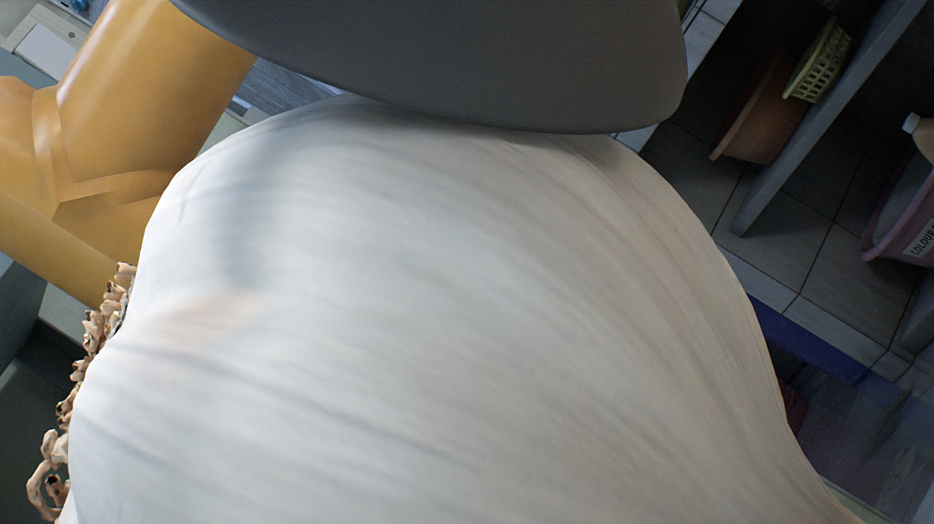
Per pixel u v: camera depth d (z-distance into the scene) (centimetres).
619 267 13.6
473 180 13.6
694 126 415.6
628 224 13.9
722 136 410.7
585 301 13.4
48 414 171.9
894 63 414.6
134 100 105.7
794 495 14.1
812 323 403.3
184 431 13.0
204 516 12.8
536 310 13.3
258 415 12.8
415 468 12.6
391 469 12.6
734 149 396.5
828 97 373.1
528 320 13.2
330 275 13.4
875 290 405.3
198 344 13.4
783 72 393.0
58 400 172.9
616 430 13.3
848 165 421.1
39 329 172.6
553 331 13.3
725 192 408.5
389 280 13.3
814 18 416.9
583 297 13.4
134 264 105.0
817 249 407.0
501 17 13.8
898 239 385.5
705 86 422.2
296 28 13.8
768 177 390.4
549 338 13.2
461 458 12.7
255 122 196.5
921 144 367.3
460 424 12.8
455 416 12.8
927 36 406.1
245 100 520.3
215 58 106.7
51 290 178.4
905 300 405.9
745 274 403.0
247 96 518.9
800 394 489.7
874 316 401.7
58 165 105.3
